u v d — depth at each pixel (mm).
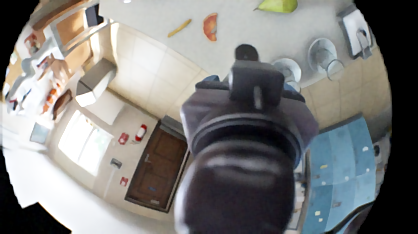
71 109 1532
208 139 57
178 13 210
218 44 268
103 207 1165
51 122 970
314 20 86
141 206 1819
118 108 2137
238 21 193
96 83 1208
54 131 1121
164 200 2287
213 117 51
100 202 1249
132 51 1166
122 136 2102
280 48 205
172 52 1088
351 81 337
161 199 2257
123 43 1062
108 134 1984
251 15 167
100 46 1120
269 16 150
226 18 197
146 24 249
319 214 457
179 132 3051
